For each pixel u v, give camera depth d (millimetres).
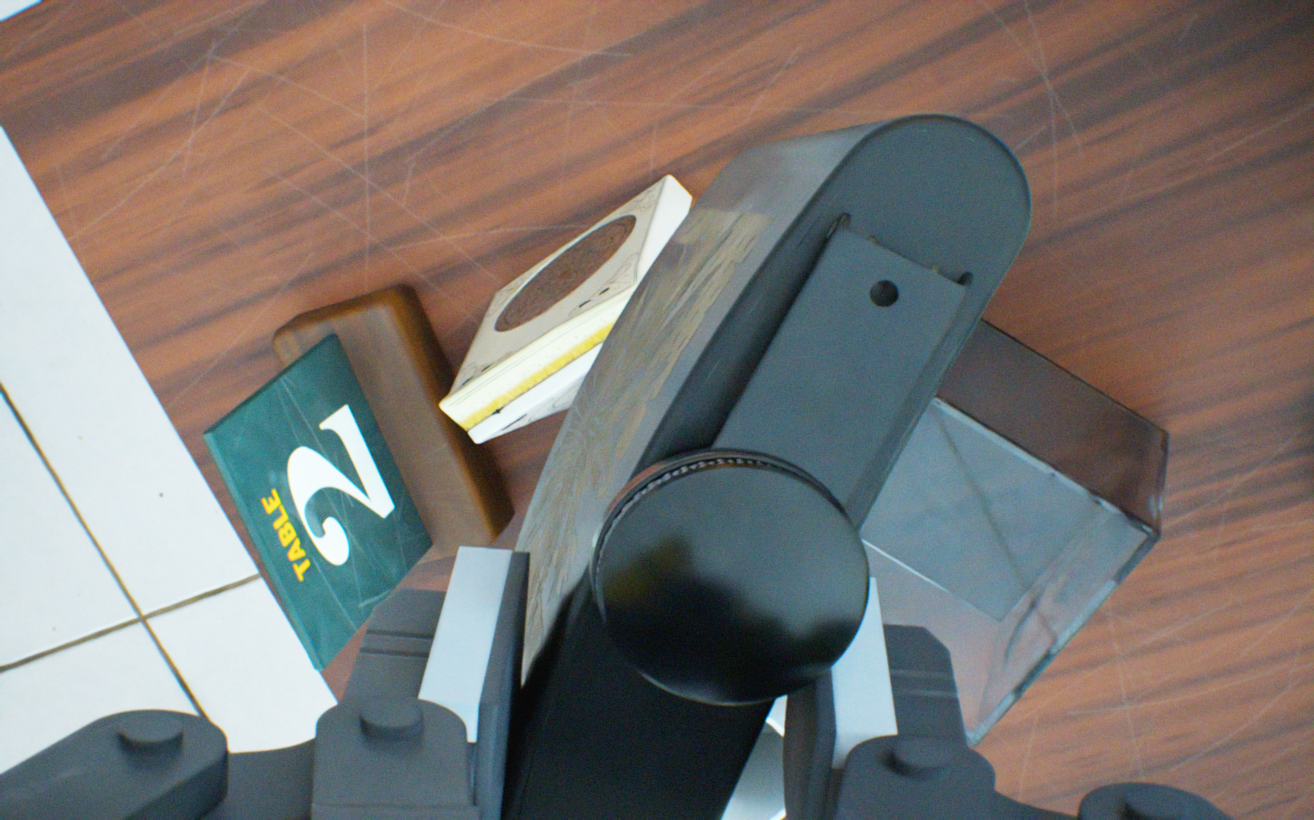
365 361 632
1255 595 623
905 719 208
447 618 212
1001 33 583
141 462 1556
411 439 637
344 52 624
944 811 182
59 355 1541
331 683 698
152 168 649
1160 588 628
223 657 1598
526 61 614
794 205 221
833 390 209
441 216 635
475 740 198
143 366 673
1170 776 648
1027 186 214
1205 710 638
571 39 609
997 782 660
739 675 201
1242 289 593
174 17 631
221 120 639
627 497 206
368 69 625
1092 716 646
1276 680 630
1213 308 597
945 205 214
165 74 638
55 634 1623
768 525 200
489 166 627
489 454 658
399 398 633
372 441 631
